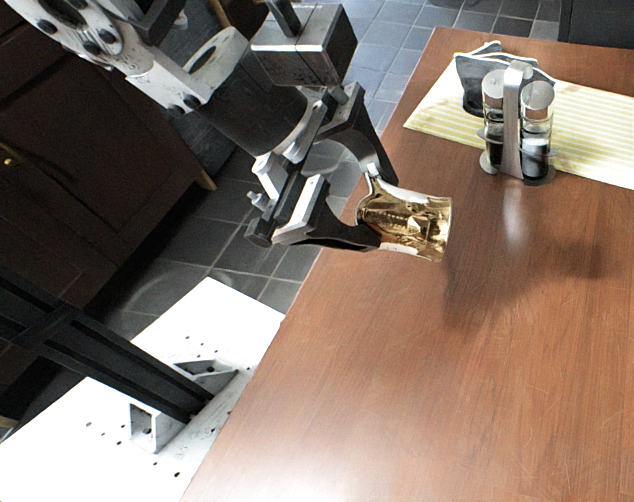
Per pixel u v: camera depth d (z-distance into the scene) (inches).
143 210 60.82
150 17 9.96
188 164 66.07
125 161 58.21
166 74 10.57
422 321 19.63
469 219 22.77
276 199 12.56
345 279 20.73
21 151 48.96
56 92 51.02
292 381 18.12
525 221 22.76
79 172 53.77
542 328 19.53
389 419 17.35
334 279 20.72
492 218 22.83
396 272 20.98
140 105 58.75
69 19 10.05
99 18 9.71
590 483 16.25
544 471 16.43
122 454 32.78
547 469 16.47
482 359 18.71
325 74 10.63
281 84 11.02
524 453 16.75
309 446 16.81
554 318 19.80
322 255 21.42
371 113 82.98
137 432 33.11
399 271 21.01
